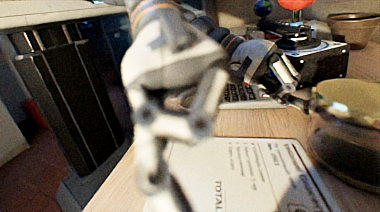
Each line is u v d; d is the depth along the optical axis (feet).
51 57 2.043
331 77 1.124
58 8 1.473
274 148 0.729
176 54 0.365
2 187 3.628
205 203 0.580
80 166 2.394
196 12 3.234
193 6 3.221
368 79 1.067
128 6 0.517
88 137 2.429
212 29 1.093
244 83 1.234
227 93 1.162
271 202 0.544
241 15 4.249
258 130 0.851
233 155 0.737
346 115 0.490
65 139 2.235
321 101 0.556
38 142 4.982
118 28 4.183
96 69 2.601
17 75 5.578
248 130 0.864
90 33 12.811
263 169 0.652
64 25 2.171
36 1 1.343
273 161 0.674
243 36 2.803
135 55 0.389
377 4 1.553
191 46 0.386
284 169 0.635
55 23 1.664
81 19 1.856
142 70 0.353
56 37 2.119
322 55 1.062
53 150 4.485
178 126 0.302
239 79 0.763
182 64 0.364
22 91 5.671
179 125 0.302
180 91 0.433
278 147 0.730
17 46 1.884
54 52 2.069
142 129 0.306
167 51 0.372
